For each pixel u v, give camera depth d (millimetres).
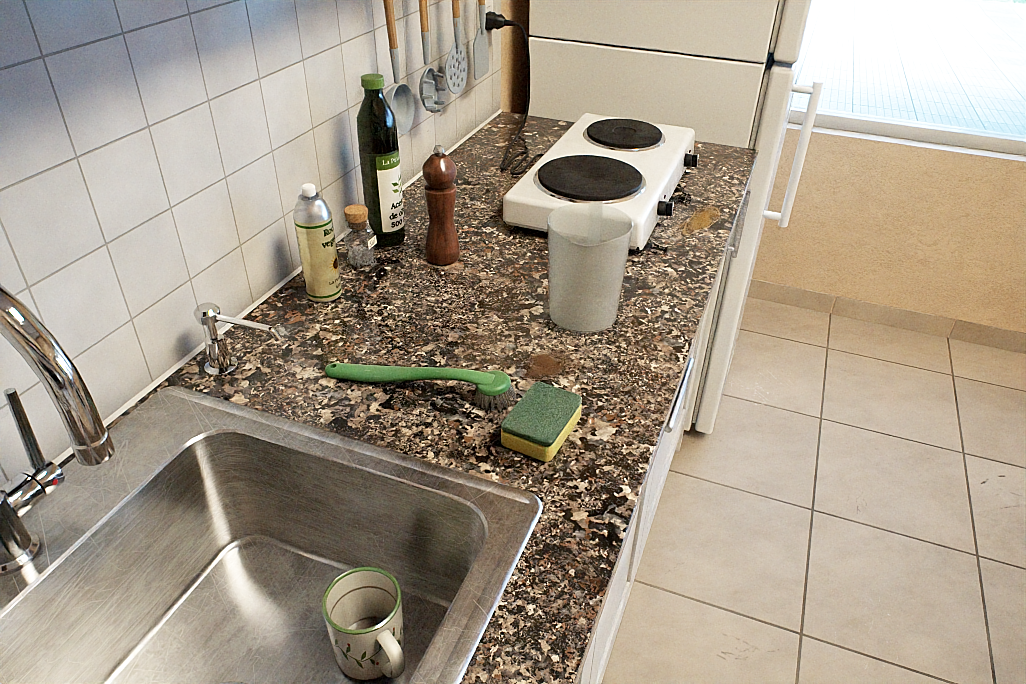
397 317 1083
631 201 1256
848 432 2263
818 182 2558
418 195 1420
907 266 2603
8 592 695
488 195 1426
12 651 694
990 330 2613
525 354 1017
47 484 732
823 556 1884
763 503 2023
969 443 2234
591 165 1350
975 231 2461
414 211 1364
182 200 920
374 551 899
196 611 878
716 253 1259
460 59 1451
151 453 845
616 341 1046
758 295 2861
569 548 753
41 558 726
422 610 886
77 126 764
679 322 1088
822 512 2003
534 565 735
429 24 1396
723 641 1685
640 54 1667
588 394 950
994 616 1753
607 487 821
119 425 879
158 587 856
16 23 682
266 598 895
